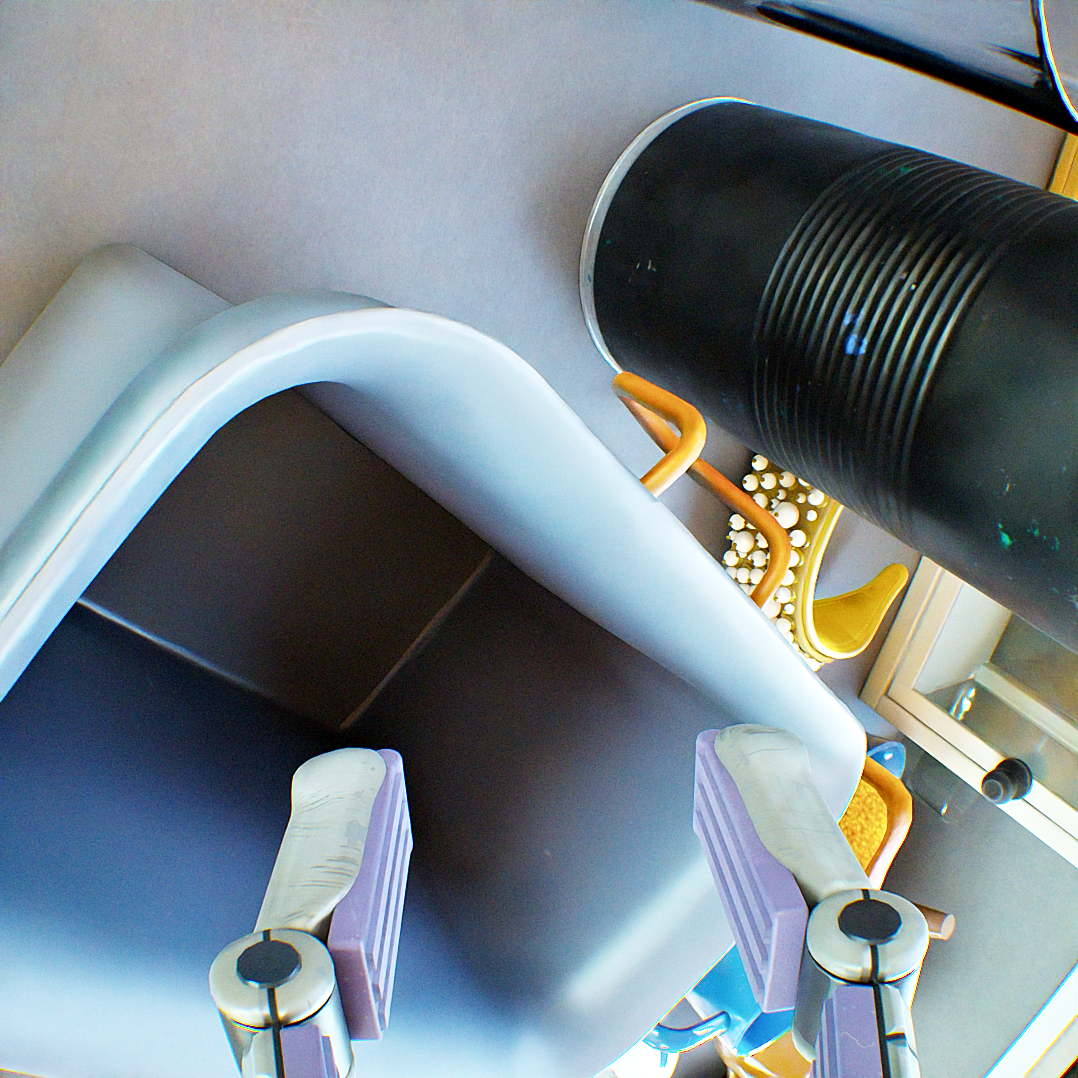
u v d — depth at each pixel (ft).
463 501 0.602
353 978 0.301
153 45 0.650
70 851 0.532
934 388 0.668
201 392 0.323
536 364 1.000
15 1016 0.424
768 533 0.670
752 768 0.375
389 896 0.348
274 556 0.913
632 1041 0.811
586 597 0.673
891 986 0.269
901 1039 0.247
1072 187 1.355
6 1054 0.414
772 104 1.009
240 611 0.919
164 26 0.647
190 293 0.537
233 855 0.678
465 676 1.015
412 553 1.006
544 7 0.811
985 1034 2.022
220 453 0.832
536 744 0.943
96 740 0.655
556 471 0.451
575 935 0.845
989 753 1.576
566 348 1.013
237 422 0.827
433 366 0.386
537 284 0.954
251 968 0.279
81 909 0.501
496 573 1.059
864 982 0.275
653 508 0.479
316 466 0.893
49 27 0.599
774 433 0.837
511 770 0.942
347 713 1.056
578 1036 0.806
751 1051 1.559
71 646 0.744
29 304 0.689
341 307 0.390
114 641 0.818
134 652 0.832
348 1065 0.294
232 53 0.687
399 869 0.373
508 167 0.873
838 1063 0.244
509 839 0.915
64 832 0.541
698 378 0.890
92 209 0.684
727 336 0.827
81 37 0.617
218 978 0.276
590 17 0.840
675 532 0.498
